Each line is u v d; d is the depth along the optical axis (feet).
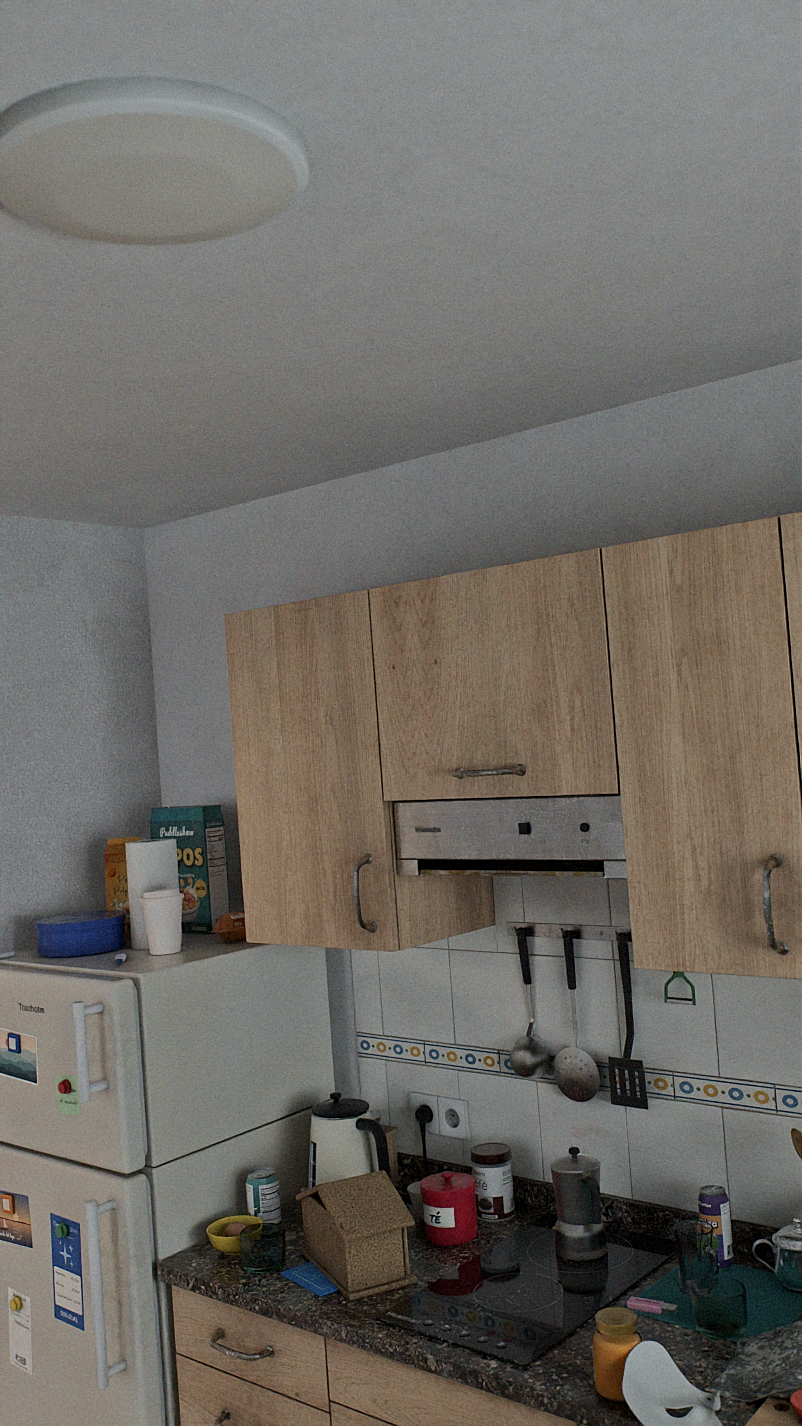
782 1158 7.216
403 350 6.378
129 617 10.589
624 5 3.467
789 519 6.003
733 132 4.265
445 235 4.961
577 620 6.770
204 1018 8.306
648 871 6.532
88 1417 8.053
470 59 3.686
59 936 8.843
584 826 6.844
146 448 8.000
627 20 3.542
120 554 10.566
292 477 9.160
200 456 8.317
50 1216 8.268
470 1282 7.162
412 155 4.263
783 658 6.039
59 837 9.902
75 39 3.440
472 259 5.230
